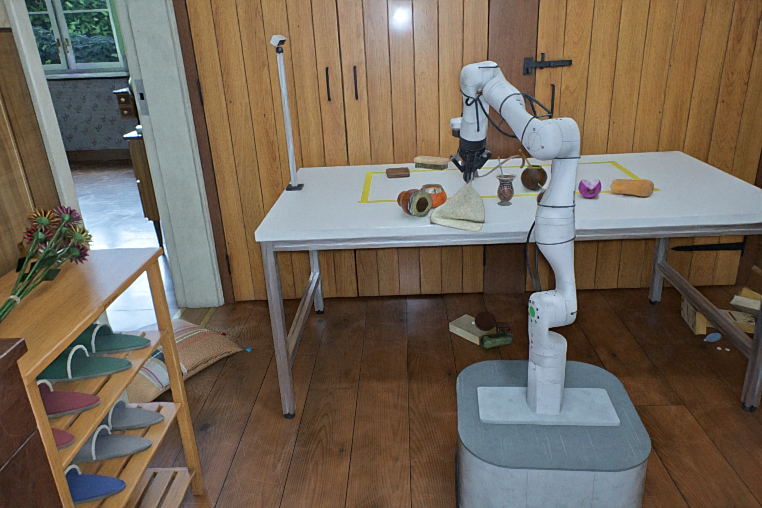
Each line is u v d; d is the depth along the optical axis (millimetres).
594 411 1548
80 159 6607
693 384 2157
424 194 1831
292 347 2109
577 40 2479
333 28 2487
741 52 2483
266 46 2532
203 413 2140
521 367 1773
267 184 2748
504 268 2874
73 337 1103
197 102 2618
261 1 2457
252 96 2601
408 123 2625
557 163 1403
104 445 1474
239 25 2494
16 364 873
